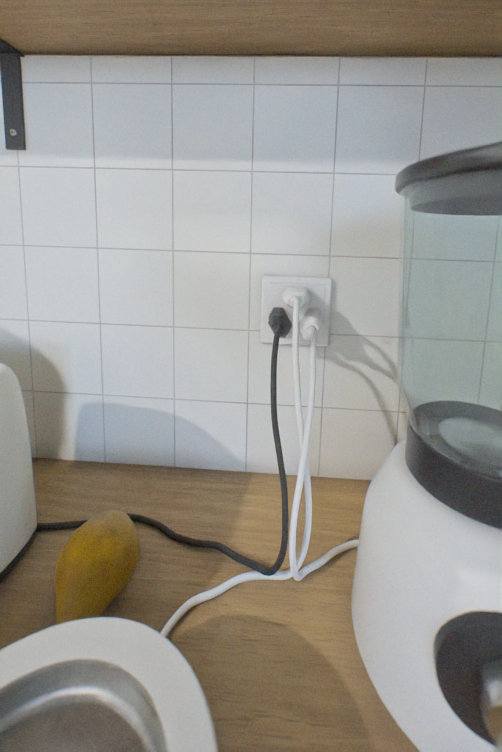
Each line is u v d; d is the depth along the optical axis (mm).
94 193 415
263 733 211
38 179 417
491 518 195
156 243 419
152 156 406
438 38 347
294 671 242
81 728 177
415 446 234
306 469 306
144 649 196
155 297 428
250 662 247
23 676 182
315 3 303
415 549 208
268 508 391
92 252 425
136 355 439
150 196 412
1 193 422
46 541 339
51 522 362
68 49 390
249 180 403
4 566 293
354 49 371
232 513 382
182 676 184
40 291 435
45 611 276
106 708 185
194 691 178
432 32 338
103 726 178
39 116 407
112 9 319
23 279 434
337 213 402
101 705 186
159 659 192
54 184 417
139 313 431
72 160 412
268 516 379
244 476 443
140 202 414
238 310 424
